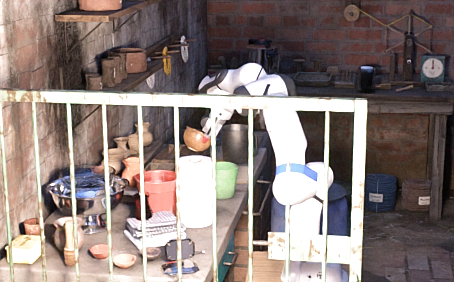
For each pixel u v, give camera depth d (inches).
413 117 239.17
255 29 240.78
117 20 158.32
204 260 108.71
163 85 195.42
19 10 114.55
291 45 240.13
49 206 128.36
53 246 113.75
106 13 128.38
